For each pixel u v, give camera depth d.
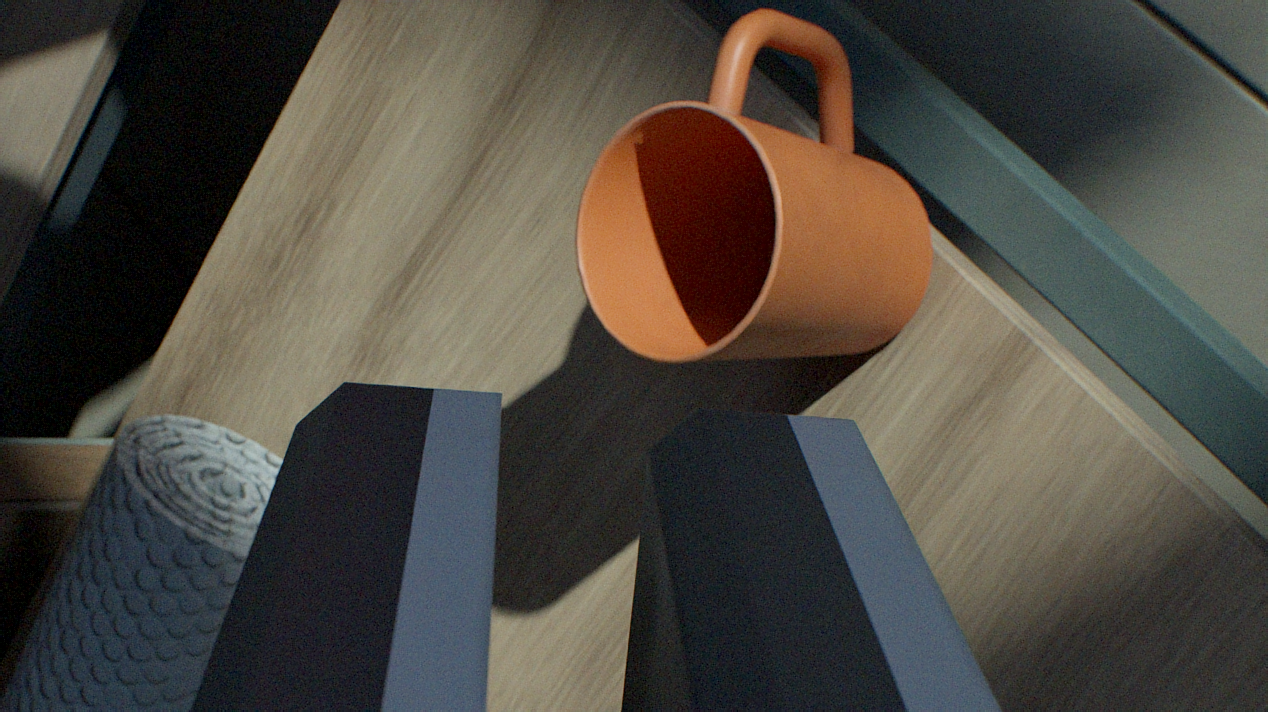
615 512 0.753
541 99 0.768
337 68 0.836
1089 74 0.806
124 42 0.928
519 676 0.785
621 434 0.749
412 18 0.808
